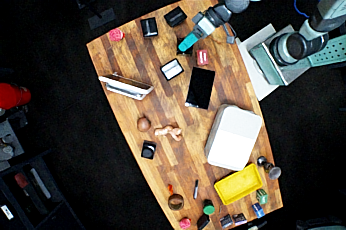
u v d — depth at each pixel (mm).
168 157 948
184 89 890
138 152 948
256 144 928
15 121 1753
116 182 1897
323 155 1805
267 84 1015
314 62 733
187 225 951
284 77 774
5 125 1512
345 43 565
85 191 1934
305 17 1564
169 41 853
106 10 1593
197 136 927
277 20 1580
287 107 1724
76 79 1723
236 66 865
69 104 1767
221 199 987
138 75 883
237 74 872
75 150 1849
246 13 1581
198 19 489
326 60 666
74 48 1671
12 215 1184
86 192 1936
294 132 1766
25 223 1265
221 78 877
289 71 769
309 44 561
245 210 1000
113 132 1803
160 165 957
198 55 800
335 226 1774
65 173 1903
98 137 1816
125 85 712
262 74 993
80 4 1583
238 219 955
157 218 1968
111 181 1897
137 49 862
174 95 896
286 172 1845
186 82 884
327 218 1873
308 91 1689
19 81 1736
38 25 1632
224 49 853
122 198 1931
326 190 1880
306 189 1881
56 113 1787
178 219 1016
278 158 1818
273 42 749
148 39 853
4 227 1155
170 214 1010
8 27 1642
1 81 1740
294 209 1930
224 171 956
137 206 1944
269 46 753
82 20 1622
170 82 886
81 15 1613
